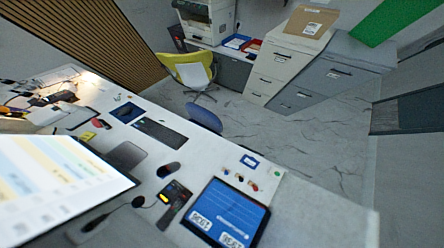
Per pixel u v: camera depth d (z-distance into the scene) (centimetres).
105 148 54.6
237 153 55.9
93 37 88.9
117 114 61.7
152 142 57.1
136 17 101.0
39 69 79.4
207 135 60.3
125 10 92.9
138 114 65.1
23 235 17.1
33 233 17.7
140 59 126.2
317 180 112.4
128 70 124.1
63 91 64.1
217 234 37.8
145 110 67.1
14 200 20.3
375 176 109.0
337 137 138.4
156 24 116.6
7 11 59.6
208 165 52.4
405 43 71.1
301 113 155.6
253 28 104.9
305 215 31.0
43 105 59.9
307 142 133.3
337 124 148.4
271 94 120.1
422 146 97.4
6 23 61.5
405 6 51.9
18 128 52.4
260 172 51.7
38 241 25.2
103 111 65.6
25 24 65.2
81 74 81.2
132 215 41.1
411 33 66.6
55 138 39.8
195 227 39.2
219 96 166.2
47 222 19.6
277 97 120.0
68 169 30.9
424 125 105.3
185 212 42.0
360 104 168.8
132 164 50.5
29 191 22.5
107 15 86.7
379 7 59.2
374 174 110.1
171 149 55.6
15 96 67.9
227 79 145.3
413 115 117.6
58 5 69.0
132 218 40.0
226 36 109.6
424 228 71.8
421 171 88.5
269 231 36.8
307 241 26.6
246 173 51.3
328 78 74.8
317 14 57.6
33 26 67.3
